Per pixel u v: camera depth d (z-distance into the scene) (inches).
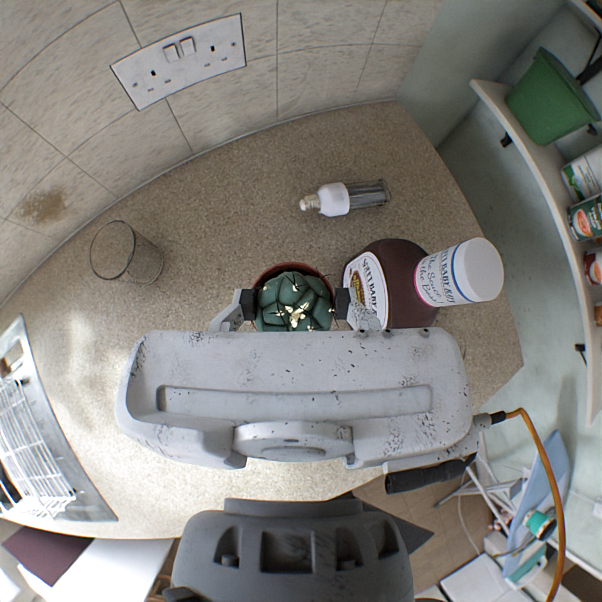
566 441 19.19
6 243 8.95
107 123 8.13
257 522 2.43
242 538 2.13
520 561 14.08
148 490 12.83
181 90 8.91
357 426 4.17
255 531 2.24
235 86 10.28
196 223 14.26
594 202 8.03
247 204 14.48
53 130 6.12
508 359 14.72
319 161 14.90
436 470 3.79
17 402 11.72
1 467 14.64
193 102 10.10
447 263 5.68
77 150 8.27
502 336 14.79
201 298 13.99
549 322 22.02
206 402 4.66
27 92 3.37
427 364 4.98
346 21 7.41
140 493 12.75
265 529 2.27
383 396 4.66
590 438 14.17
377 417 4.36
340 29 7.97
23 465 11.77
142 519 12.51
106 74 5.58
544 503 15.19
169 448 3.73
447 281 5.74
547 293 21.33
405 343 5.39
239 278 14.17
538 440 3.40
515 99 10.48
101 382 13.26
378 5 6.27
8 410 11.45
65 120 6.19
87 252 13.77
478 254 5.10
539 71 6.49
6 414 12.17
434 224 15.01
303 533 2.23
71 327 13.36
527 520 14.05
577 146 9.77
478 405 14.36
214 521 2.51
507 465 36.00
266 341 5.56
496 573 31.50
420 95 16.15
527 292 24.87
